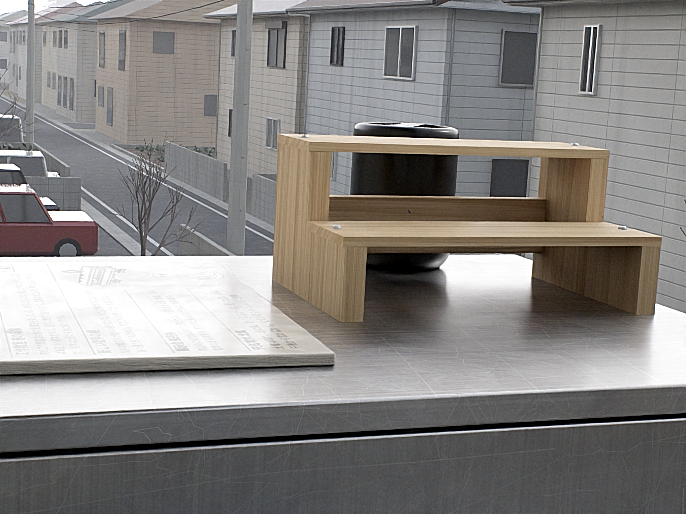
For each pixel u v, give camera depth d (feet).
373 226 2.574
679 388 2.089
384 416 1.906
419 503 1.952
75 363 1.943
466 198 2.942
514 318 2.557
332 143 2.610
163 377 1.951
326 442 1.880
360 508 1.918
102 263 2.806
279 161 2.796
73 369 1.943
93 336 2.101
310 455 1.874
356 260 2.419
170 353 2.012
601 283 2.790
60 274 2.646
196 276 2.708
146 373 1.970
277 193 2.811
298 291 2.673
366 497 1.918
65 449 1.766
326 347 2.111
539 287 2.935
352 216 2.847
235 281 2.674
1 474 1.717
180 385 1.910
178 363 1.995
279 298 2.633
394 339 2.304
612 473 2.070
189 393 1.868
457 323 2.477
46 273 2.649
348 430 1.890
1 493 1.721
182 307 2.375
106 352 1.996
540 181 3.044
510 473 2.001
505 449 1.991
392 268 3.045
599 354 2.274
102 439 1.758
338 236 2.431
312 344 2.128
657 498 2.110
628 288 2.690
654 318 2.638
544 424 2.018
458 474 1.968
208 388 1.902
